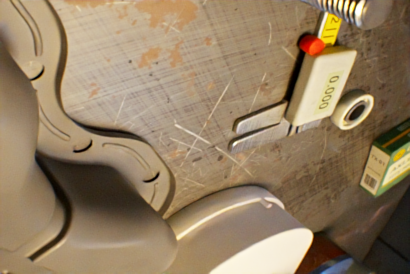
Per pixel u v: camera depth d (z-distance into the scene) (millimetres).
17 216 138
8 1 140
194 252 285
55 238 162
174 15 188
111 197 199
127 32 181
